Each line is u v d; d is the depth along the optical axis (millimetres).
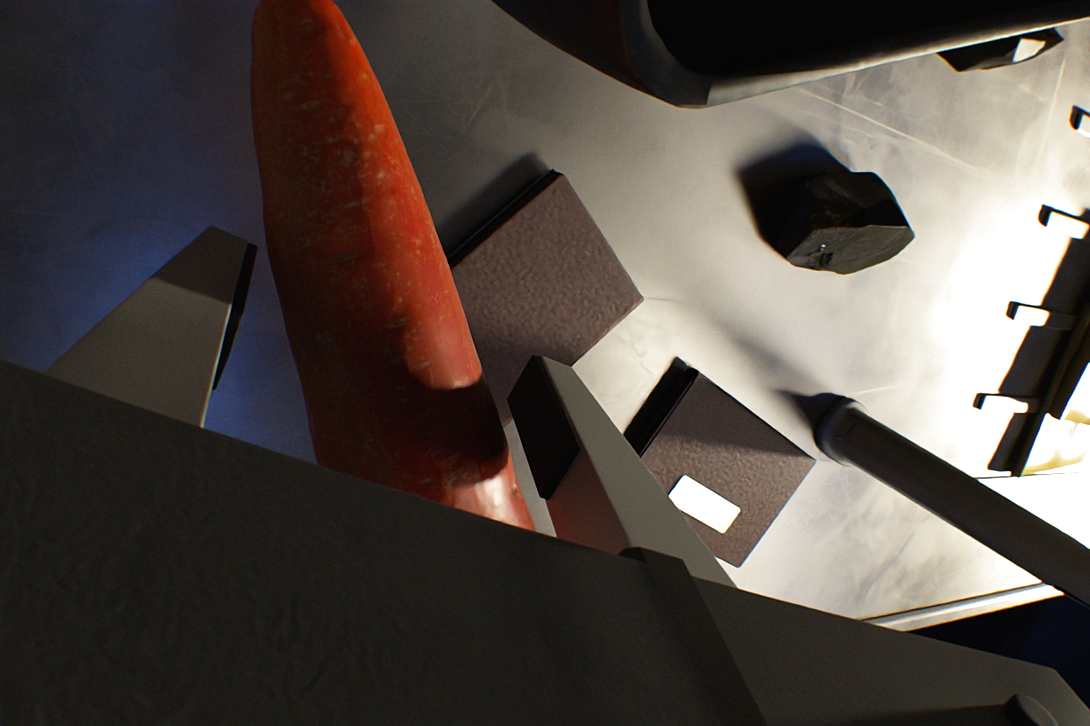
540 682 50
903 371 423
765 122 327
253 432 279
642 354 341
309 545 50
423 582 53
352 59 125
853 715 65
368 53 250
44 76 211
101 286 239
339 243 126
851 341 396
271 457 56
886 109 353
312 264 127
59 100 215
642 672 56
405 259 131
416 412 135
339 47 124
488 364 299
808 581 452
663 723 53
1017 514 324
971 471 490
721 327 355
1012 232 425
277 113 123
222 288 122
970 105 377
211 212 247
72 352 90
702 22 150
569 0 121
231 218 250
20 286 228
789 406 392
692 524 378
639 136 304
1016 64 381
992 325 446
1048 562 307
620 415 348
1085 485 575
